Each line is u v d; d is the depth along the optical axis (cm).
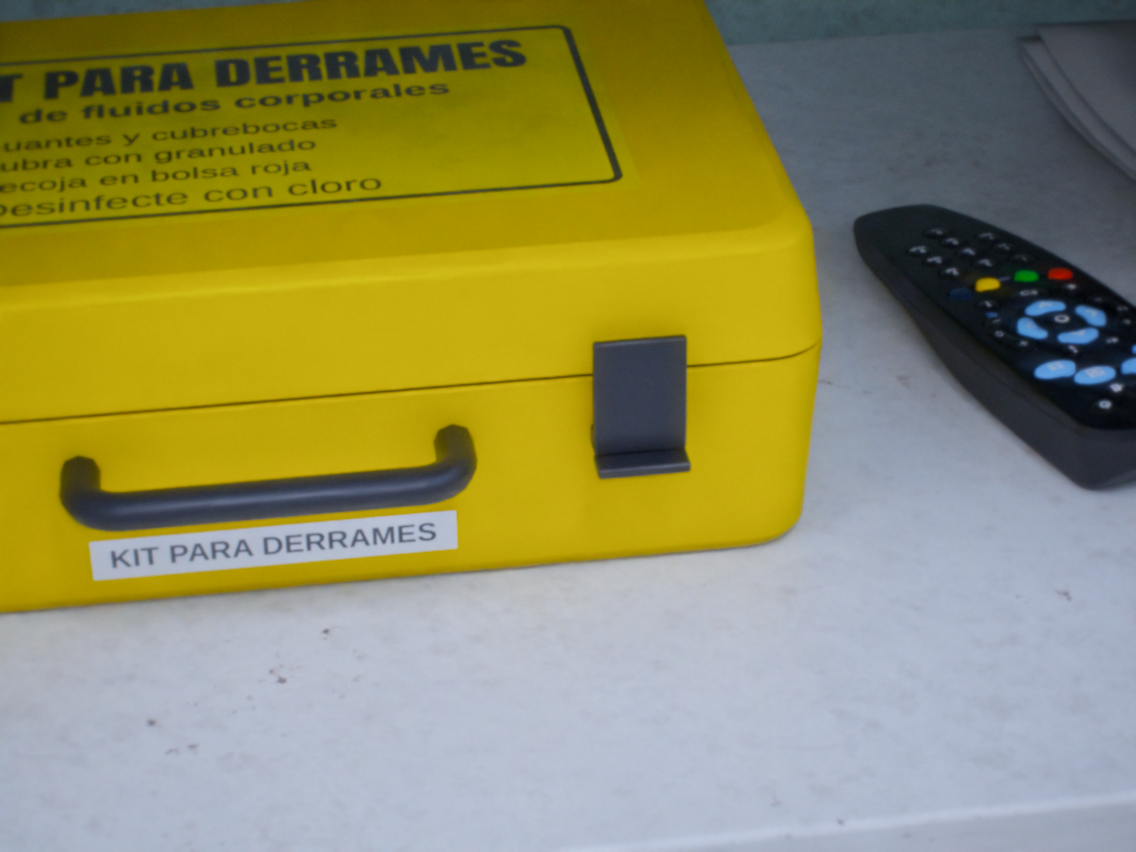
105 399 82.6
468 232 83.9
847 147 114.4
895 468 93.2
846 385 97.9
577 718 81.7
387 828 77.5
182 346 82.3
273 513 82.0
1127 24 117.4
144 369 82.4
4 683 83.6
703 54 95.0
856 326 101.5
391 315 82.8
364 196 86.1
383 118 90.9
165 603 87.1
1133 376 92.1
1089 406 90.7
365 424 84.3
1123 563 88.1
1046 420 91.8
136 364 82.3
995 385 94.4
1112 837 78.9
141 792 79.1
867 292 103.7
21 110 91.9
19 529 84.6
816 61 121.8
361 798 78.7
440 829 77.4
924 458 93.7
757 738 80.7
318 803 78.5
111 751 80.7
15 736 81.4
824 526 90.2
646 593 87.1
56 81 93.9
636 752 80.3
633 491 87.0
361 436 84.5
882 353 99.8
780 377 85.4
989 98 118.3
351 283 82.3
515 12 98.4
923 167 112.7
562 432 85.4
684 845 76.9
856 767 79.5
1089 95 112.4
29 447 83.1
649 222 84.3
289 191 86.4
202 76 94.0
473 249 83.0
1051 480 92.4
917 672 83.4
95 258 82.9
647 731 81.1
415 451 85.0
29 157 88.8
